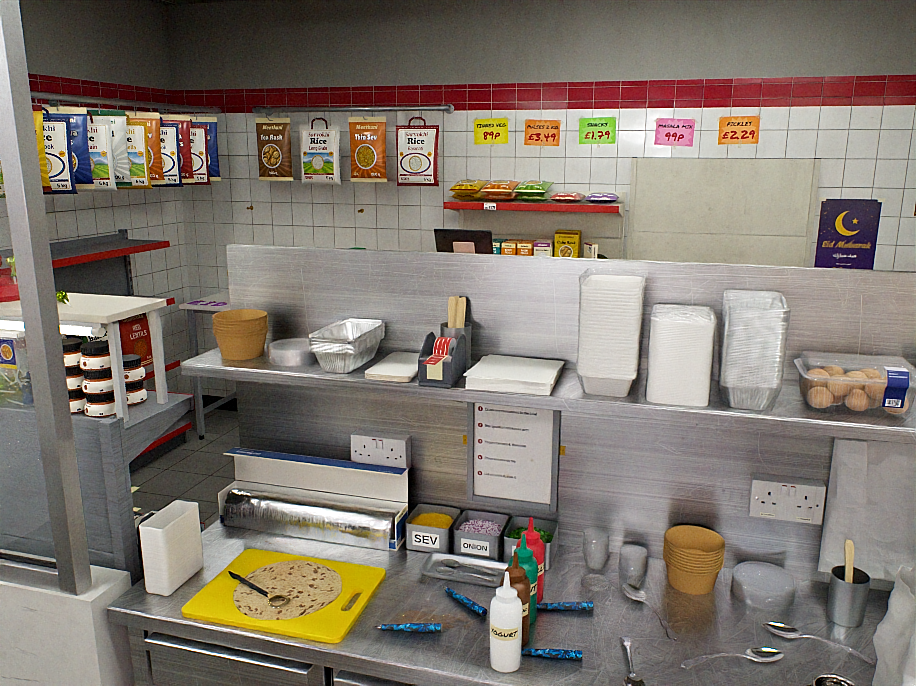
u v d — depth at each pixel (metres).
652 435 1.747
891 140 4.007
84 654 1.639
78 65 4.311
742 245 4.305
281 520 1.911
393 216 4.870
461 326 1.762
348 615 1.566
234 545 1.865
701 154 4.279
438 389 1.628
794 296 1.594
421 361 1.608
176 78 5.071
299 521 1.897
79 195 4.384
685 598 1.650
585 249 4.307
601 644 1.495
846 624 1.551
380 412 1.929
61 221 4.271
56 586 1.627
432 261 1.798
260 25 4.825
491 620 1.403
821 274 1.570
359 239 4.971
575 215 4.525
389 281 1.840
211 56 4.965
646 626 1.552
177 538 1.665
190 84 5.053
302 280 1.905
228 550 1.842
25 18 3.952
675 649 1.481
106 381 1.750
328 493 1.953
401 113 4.702
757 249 4.287
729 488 1.725
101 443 1.662
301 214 5.045
